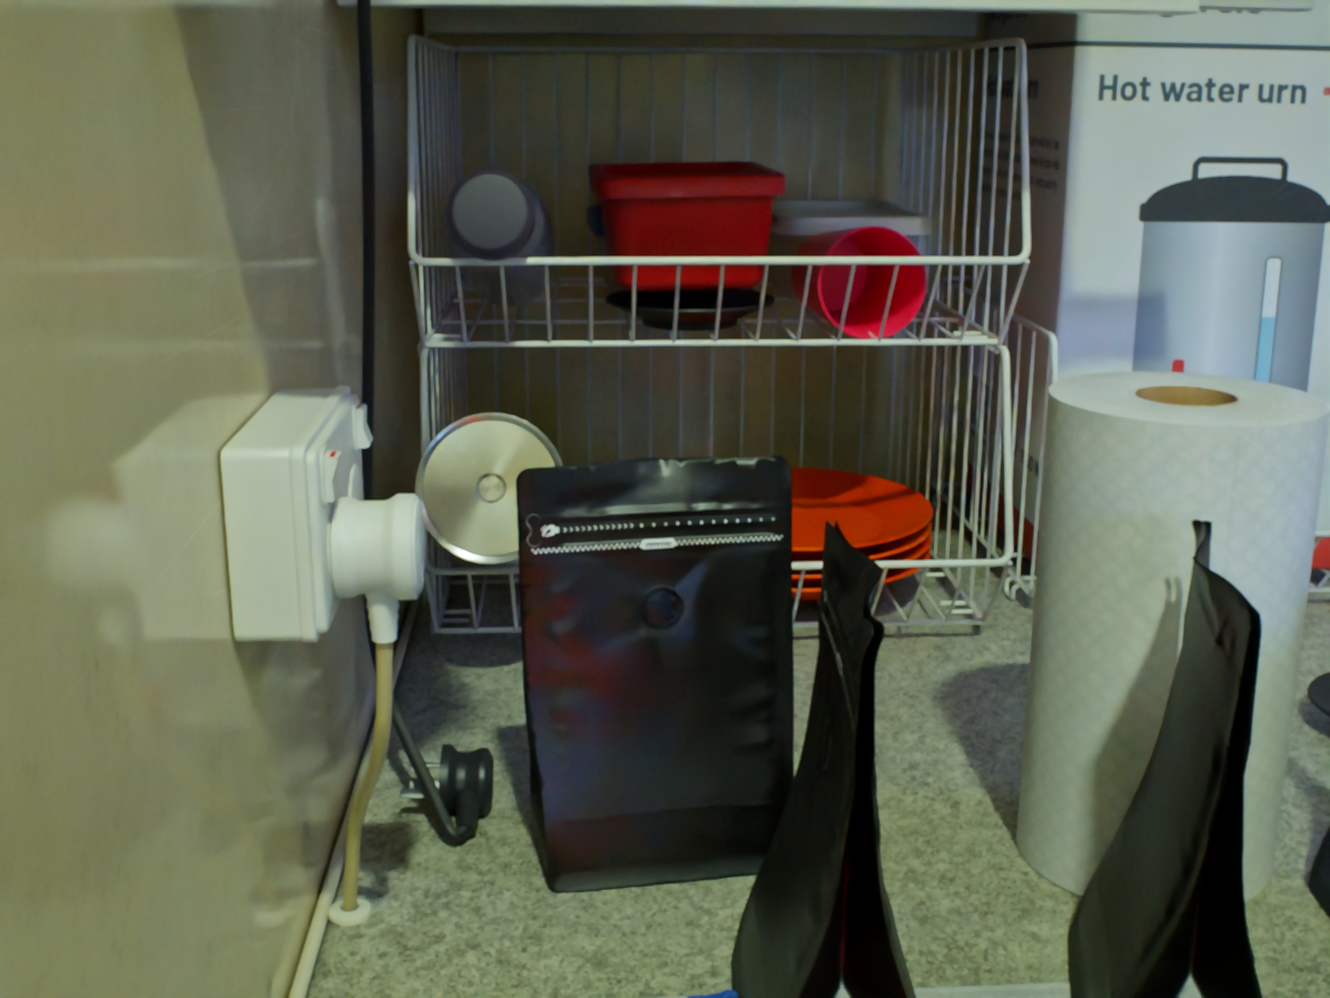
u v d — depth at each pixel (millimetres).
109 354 403
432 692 953
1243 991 551
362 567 551
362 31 756
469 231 879
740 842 733
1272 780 697
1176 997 570
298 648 672
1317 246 1079
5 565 327
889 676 981
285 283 652
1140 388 710
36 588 346
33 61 346
